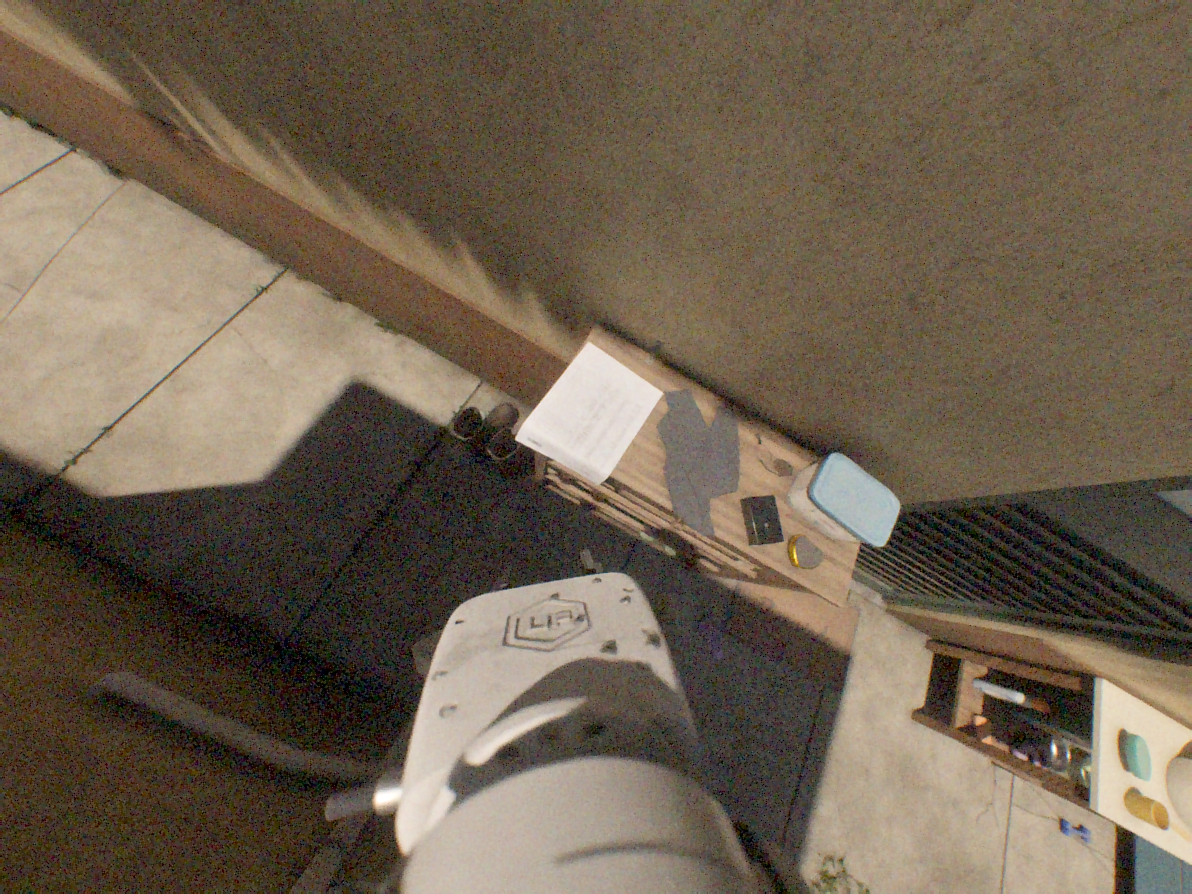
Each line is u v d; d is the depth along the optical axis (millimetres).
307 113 696
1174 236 323
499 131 541
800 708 1492
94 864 521
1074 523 735
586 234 630
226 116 825
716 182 461
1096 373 444
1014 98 300
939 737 1588
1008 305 427
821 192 418
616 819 64
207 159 1017
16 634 781
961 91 309
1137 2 243
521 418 1544
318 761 811
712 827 72
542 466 1057
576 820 63
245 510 1258
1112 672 1136
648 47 380
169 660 923
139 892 518
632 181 511
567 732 95
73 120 1224
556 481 1193
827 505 699
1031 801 1605
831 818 1414
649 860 59
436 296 1078
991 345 474
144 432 1251
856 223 428
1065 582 926
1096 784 1069
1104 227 338
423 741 105
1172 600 822
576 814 64
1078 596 982
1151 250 336
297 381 1393
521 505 1456
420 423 1451
